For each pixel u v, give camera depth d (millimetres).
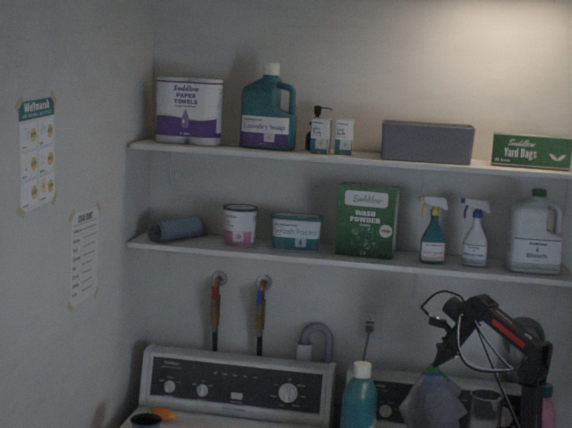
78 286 2653
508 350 3142
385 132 2847
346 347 3240
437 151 2838
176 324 3333
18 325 2273
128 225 3064
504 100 3011
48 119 2351
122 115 2917
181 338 3339
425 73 3039
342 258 2957
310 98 3117
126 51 2906
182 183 3242
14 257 2220
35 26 2234
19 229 2236
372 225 2970
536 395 2556
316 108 3031
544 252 2866
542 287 3090
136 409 3101
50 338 2481
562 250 3059
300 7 3072
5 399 2233
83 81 2569
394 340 3206
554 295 3084
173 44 3166
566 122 2990
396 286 3174
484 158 3052
